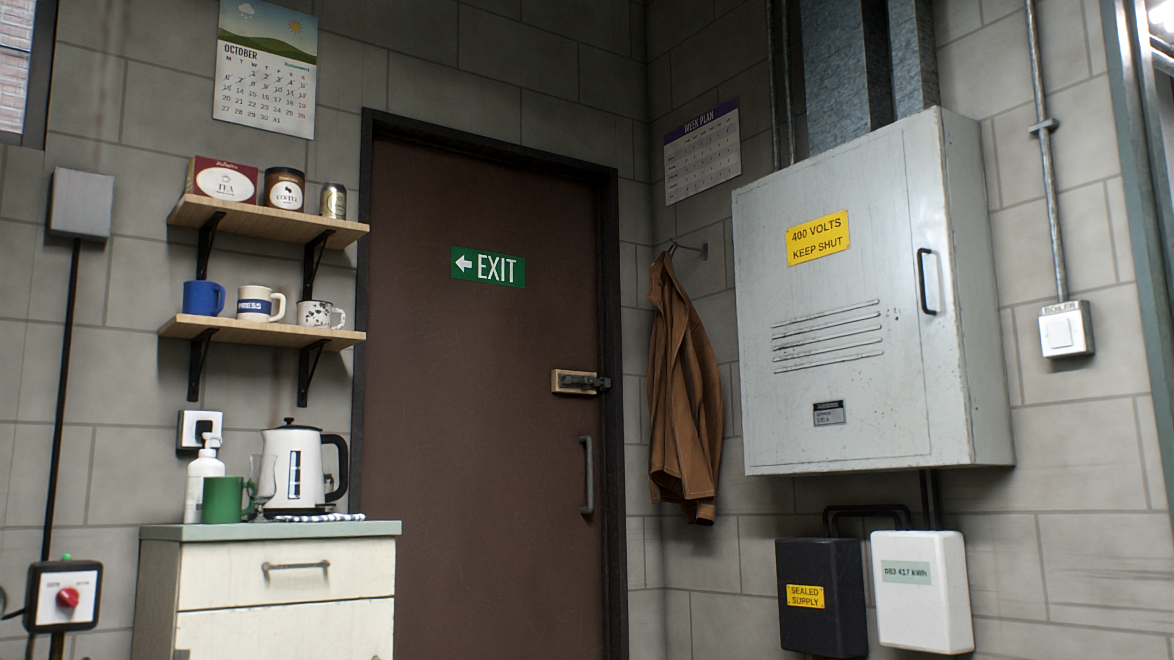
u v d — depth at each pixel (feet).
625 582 9.377
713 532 9.140
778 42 9.089
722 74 9.727
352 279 8.301
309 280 8.054
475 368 9.122
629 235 10.239
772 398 7.902
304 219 7.451
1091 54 6.526
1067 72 6.653
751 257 8.285
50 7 7.393
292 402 7.807
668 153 10.322
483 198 9.518
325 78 8.493
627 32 10.753
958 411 6.456
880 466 6.939
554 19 10.162
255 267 7.828
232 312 7.656
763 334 8.066
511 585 8.937
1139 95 6.389
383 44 8.897
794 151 8.571
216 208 7.120
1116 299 6.213
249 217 7.340
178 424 7.231
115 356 7.108
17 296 6.814
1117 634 6.005
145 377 7.201
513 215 9.692
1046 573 6.412
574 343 9.853
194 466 6.559
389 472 8.434
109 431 6.997
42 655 6.529
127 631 6.842
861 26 7.831
